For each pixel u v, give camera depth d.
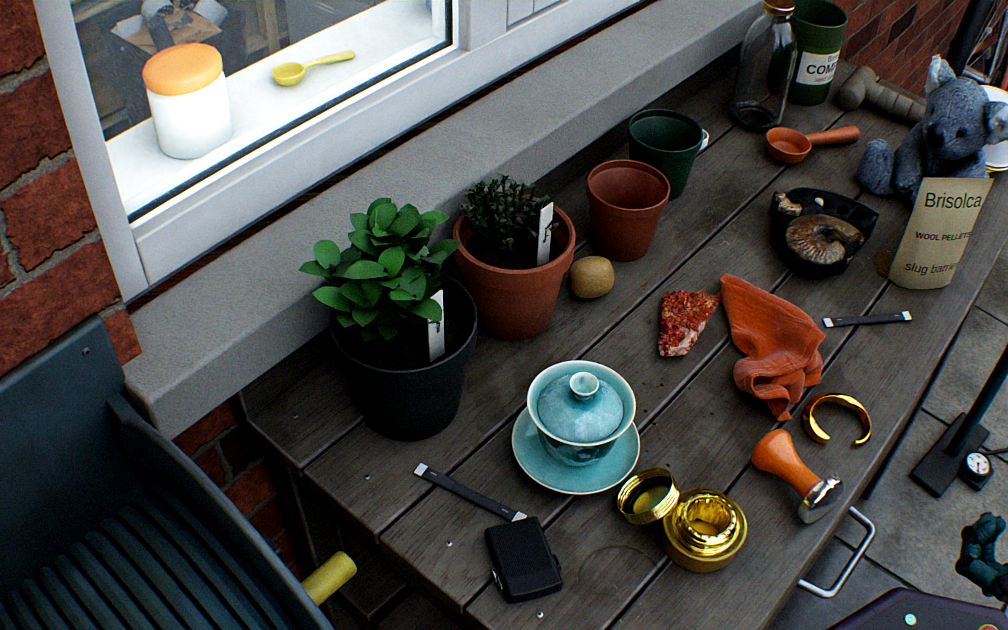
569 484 0.811
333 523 1.033
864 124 1.260
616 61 1.100
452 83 0.981
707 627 0.722
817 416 0.882
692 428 0.870
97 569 0.561
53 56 0.595
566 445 0.777
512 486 0.820
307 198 0.927
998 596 0.632
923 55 2.528
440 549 0.772
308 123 0.874
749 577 0.756
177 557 0.572
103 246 0.662
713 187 1.137
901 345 0.952
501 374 0.913
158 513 0.597
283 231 0.863
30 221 0.596
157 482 0.642
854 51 1.920
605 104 1.056
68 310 0.663
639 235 1.000
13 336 0.630
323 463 0.832
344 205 0.891
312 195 0.930
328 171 0.900
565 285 1.005
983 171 1.062
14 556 0.711
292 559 1.122
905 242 0.982
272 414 0.869
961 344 2.136
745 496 0.815
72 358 0.671
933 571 1.687
